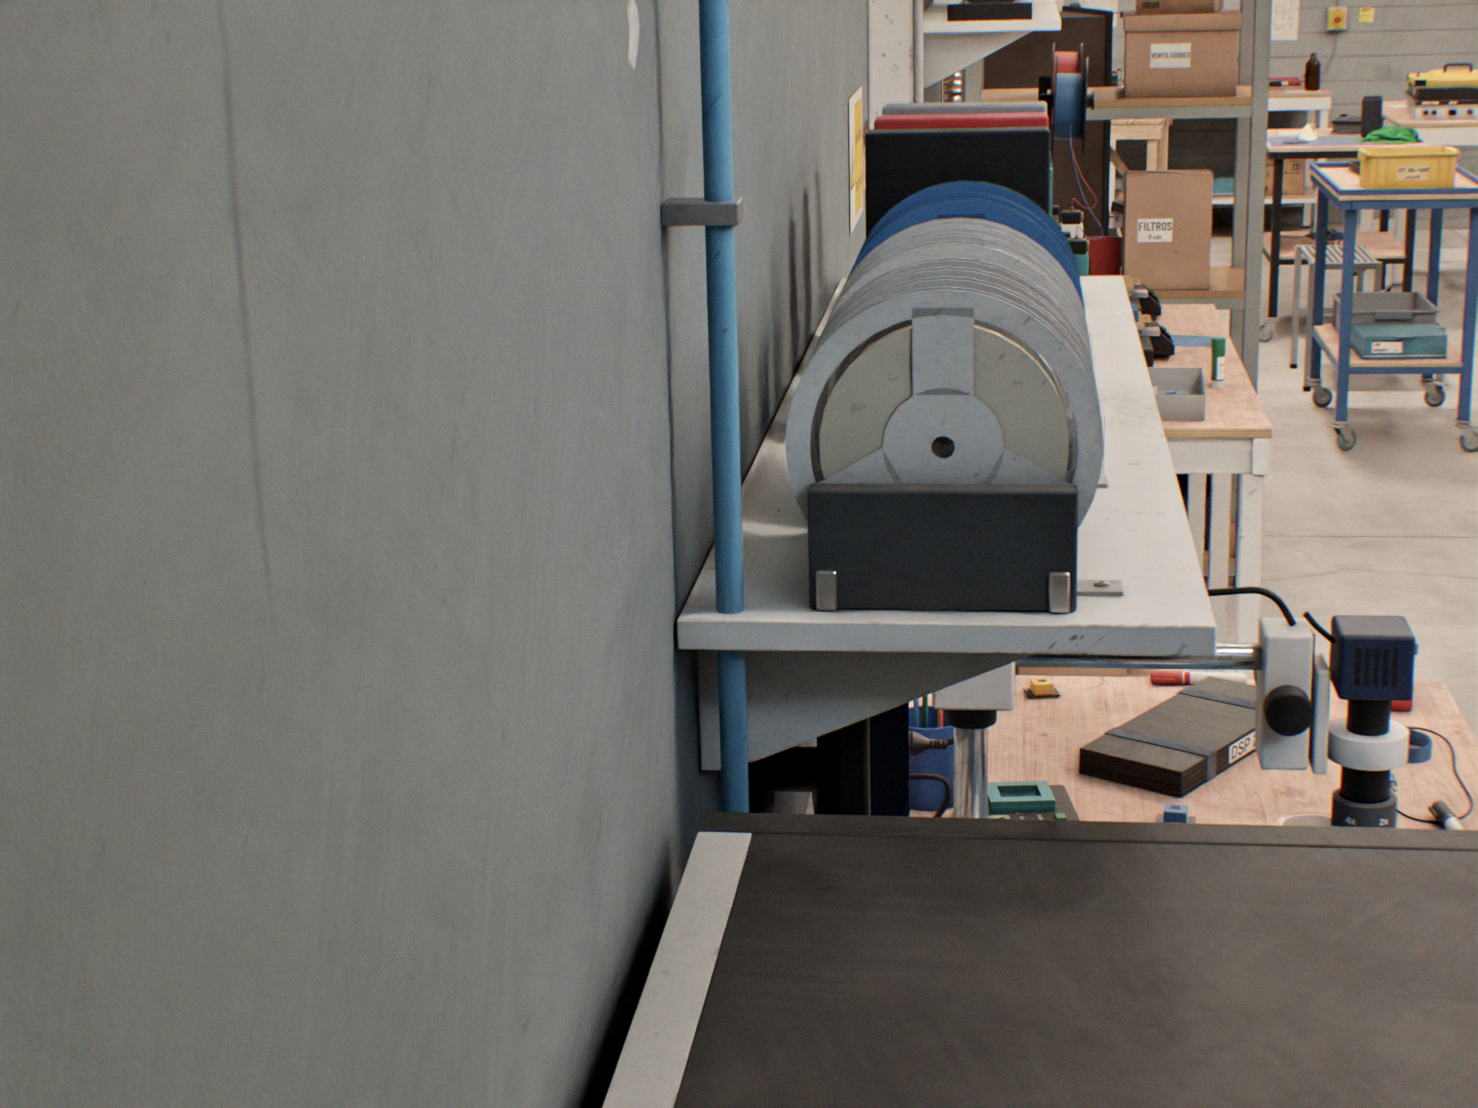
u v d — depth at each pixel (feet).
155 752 1.685
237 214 1.852
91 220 1.562
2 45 1.425
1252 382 19.588
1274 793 8.695
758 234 5.542
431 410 2.467
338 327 2.128
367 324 2.223
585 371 3.342
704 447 4.617
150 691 1.674
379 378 2.265
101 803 1.587
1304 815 8.383
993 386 4.166
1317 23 41.082
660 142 4.022
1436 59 41.006
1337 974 3.484
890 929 3.673
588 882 3.397
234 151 1.844
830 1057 3.271
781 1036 3.335
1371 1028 3.316
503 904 2.834
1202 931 3.639
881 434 4.215
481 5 2.683
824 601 4.227
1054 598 4.173
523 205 2.916
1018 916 3.709
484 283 2.707
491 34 2.734
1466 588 19.882
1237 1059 3.237
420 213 2.416
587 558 3.368
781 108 6.052
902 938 3.640
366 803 2.232
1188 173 19.247
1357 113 41.417
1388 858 3.896
